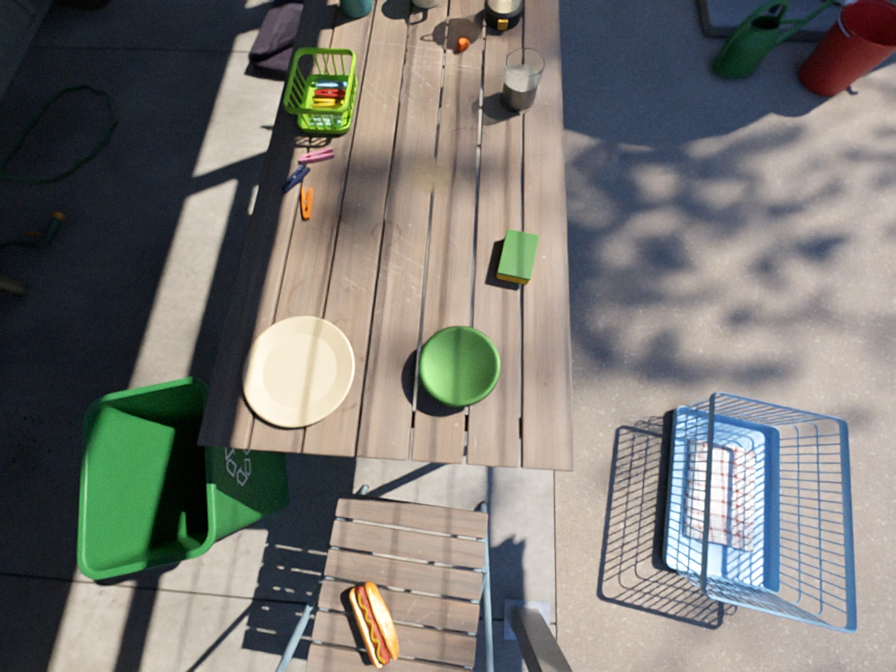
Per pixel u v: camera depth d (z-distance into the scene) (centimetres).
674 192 163.3
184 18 198.9
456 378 63.5
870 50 154.5
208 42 193.5
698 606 118.8
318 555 124.6
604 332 145.6
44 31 198.1
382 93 87.3
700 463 130.1
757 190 163.0
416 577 81.9
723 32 186.4
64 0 200.2
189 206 164.8
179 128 177.5
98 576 79.4
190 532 110.5
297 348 69.0
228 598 121.3
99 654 117.1
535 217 77.2
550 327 70.4
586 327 146.3
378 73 89.1
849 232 156.5
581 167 167.8
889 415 134.9
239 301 72.8
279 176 81.1
